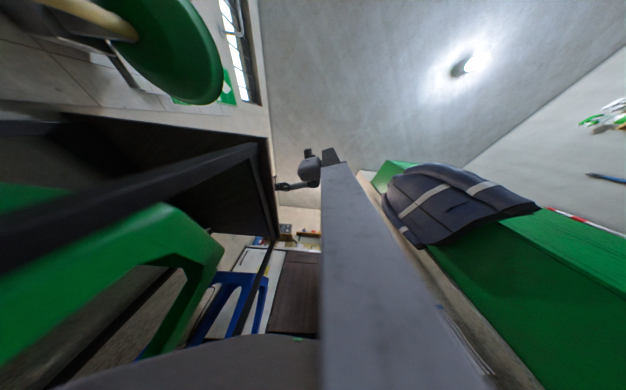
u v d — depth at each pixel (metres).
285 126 1.581
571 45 1.001
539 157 1.276
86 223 0.087
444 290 0.628
